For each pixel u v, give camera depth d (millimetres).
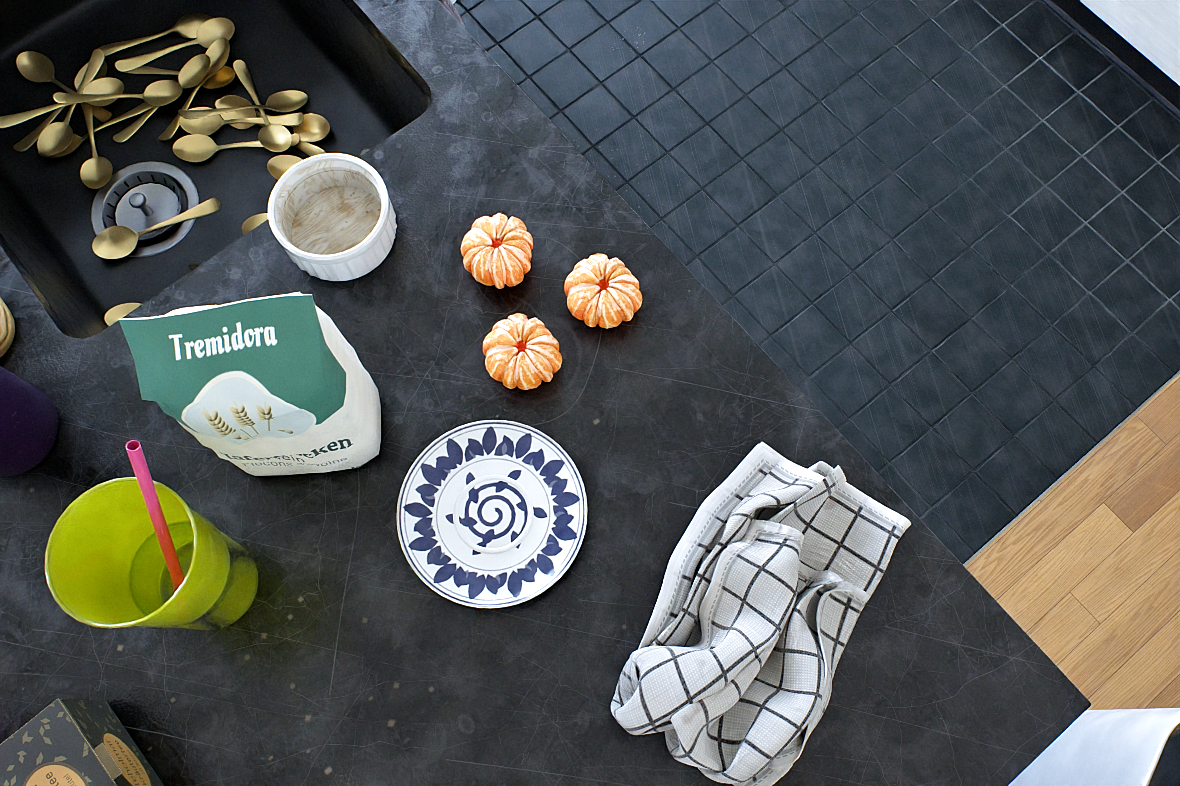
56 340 794
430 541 730
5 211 954
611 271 765
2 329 785
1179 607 1603
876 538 727
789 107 1899
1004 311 1765
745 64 1930
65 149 1083
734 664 654
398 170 840
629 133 1885
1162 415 1703
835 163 1861
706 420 769
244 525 747
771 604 686
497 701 706
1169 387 1718
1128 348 1741
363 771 692
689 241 1813
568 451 762
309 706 706
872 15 1963
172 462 762
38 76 1113
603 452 762
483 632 721
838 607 716
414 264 812
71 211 1064
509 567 726
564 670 712
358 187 825
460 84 865
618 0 1979
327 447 693
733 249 1808
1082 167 1853
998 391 1719
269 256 816
